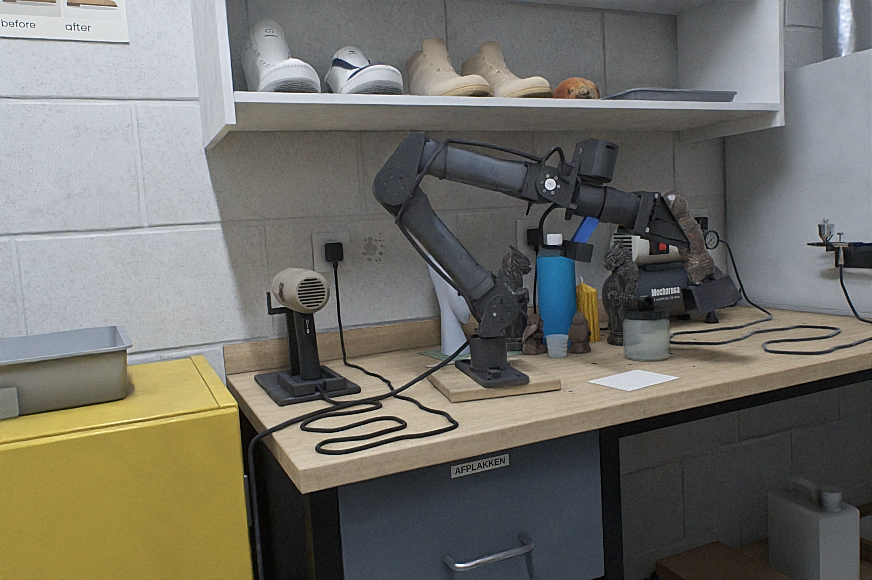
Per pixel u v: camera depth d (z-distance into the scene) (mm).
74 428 862
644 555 1890
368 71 1164
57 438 836
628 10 1745
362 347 1494
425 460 878
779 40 1549
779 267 1772
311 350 1169
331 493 859
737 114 1587
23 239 1230
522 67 1632
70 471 841
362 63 1270
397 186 1072
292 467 845
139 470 874
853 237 1586
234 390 1276
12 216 1220
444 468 924
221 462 916
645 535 1887
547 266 1412
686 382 1098
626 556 1865
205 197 1353
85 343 1213
